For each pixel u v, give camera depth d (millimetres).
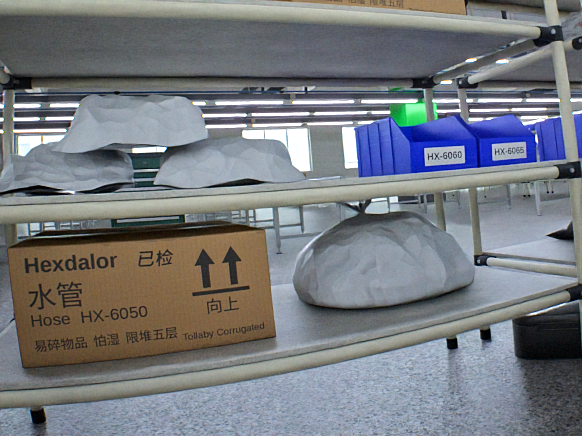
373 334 850
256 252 866
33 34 840
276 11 853
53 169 774
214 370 719
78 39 907
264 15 845
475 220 1648
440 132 1152
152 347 752
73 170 800
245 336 829
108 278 740
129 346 735
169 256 794
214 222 1144
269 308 859
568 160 1117
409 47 1235
